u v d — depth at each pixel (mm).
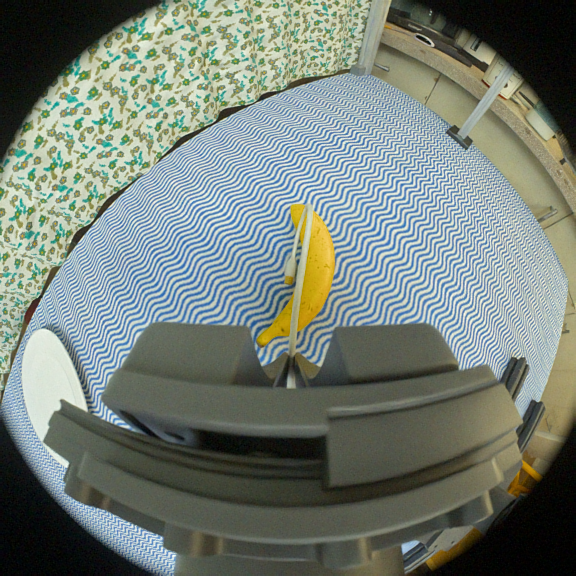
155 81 168
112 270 233
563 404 381
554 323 222
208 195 256
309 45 253
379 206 256
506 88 170
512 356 212
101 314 220
